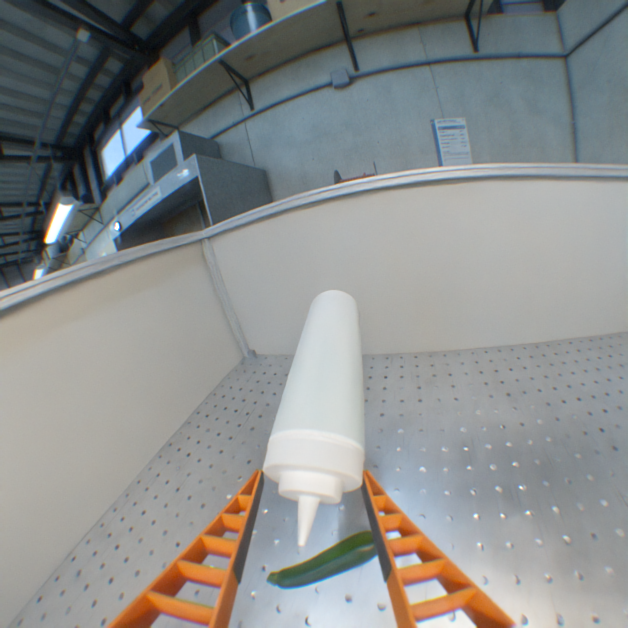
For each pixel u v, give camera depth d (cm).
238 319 89.1
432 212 51.2
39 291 24.7
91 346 36.9
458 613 11.8
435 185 47.7
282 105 101.0
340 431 12.1
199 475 41.5
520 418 35.9
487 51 56.0
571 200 34.6
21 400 20.3
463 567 16.9
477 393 47.5
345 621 14.2
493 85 64.7
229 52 67.2
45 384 25.4
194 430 56.6
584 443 23.4
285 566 22.6
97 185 167.4
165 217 138.3
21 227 185.9
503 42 50.2
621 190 26.4
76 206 126.7
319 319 23.0
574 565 10.1
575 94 47.2
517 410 38.0
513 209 42.7
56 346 28.8
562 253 41.3
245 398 68.2
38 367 24.6
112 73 99.8
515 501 22.1
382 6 50.0
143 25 71.2
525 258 46.7
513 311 54.1
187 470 42.9
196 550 5.8
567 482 20.3
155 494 35.6
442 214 50.5
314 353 18.2
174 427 56.3
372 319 70.8
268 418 58.2
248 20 57.6
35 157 106.8
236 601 17.1
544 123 63.8
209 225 134.0
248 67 83.1
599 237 34.4
